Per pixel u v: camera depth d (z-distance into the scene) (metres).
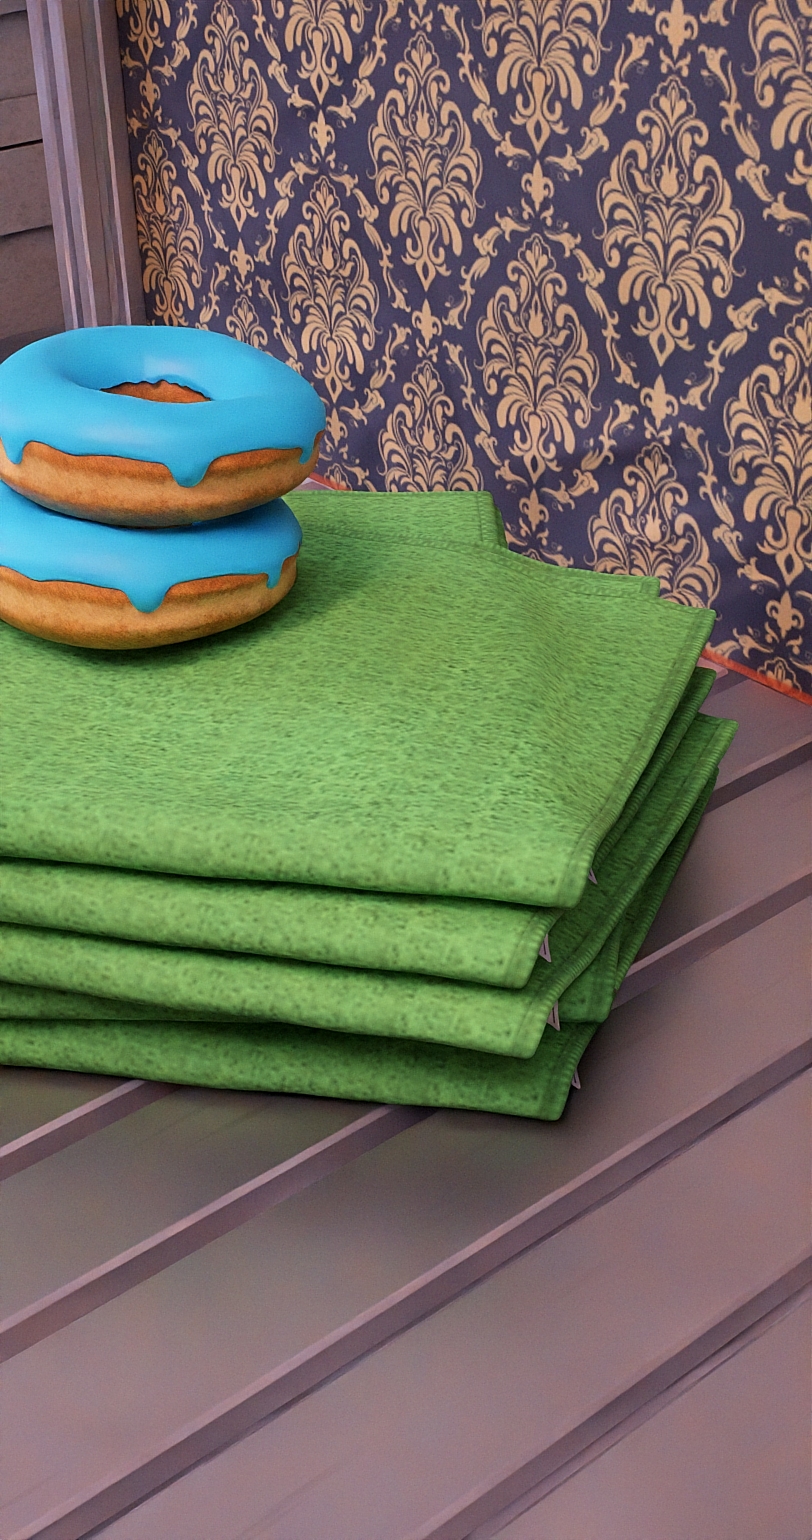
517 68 0.663
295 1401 0.421
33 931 0.473
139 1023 0.496
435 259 0.733
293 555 0.544
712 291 0.628
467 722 0.502
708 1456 0.390
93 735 0.501
